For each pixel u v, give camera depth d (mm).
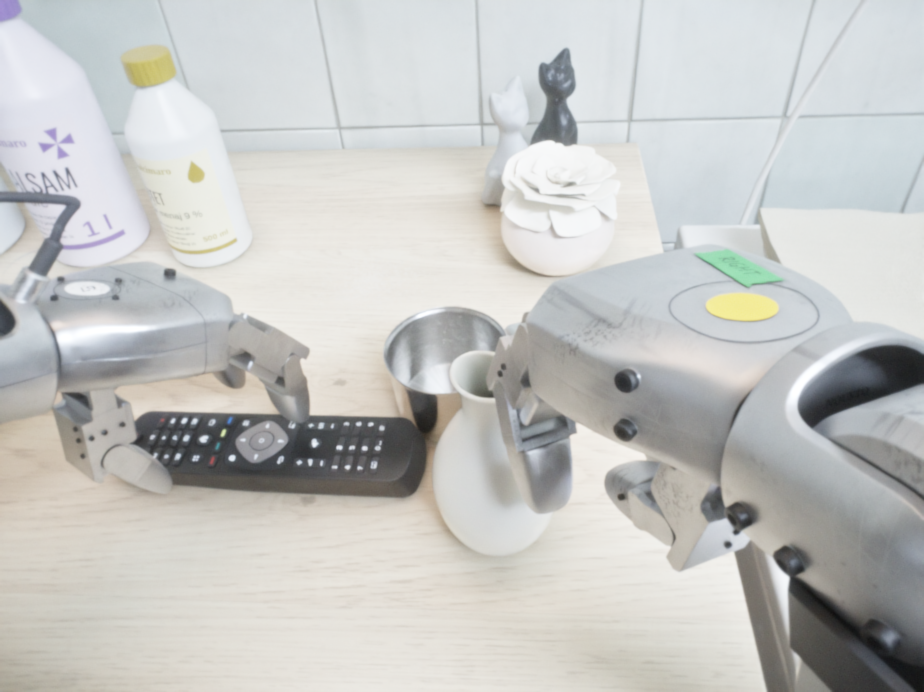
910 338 155
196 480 424
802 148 731
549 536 398
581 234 527
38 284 284
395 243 620
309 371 508
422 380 492
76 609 382
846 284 536
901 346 167
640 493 244
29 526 424
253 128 759
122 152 791
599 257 555
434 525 408
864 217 600
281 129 760
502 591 375
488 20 666
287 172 726
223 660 357
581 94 708
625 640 352
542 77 621
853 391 171
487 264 590
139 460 358
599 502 412
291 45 695
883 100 691
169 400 495
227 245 601
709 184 766
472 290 565
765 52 668
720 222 798
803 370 149
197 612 377
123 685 351
